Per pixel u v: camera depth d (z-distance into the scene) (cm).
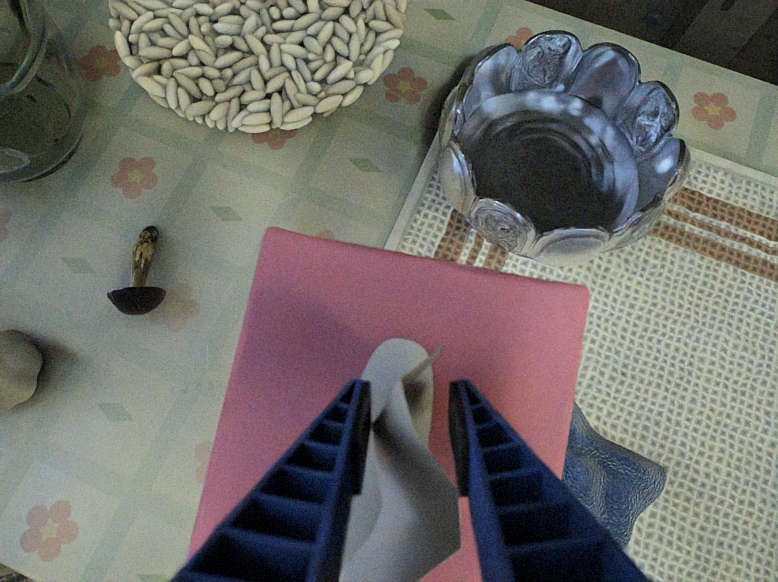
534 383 15.8
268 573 8.5
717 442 35.8
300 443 11.3
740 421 36.2
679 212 40.6
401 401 12.7
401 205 40.9
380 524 14.8
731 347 37.6
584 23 46.0
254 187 41.2
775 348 37.6
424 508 12.4
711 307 38.5
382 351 16.3
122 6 34.7
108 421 36.0
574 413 34.6
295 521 9.3
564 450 15.6
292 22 34.9
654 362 37.3
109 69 44.2
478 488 10.1
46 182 41.2
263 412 16.3
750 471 35.2
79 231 40.0
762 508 34.6
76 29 45.4
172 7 35.8
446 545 11.4
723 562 33.6
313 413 16.2
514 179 40.6
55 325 37.9
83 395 36.5
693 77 44.5
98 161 41.7
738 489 34.9
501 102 42.3
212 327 38.0
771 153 42.5
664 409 36.3
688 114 43.5
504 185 40.4
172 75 33.9
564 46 39.5
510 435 11.6
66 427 35.9
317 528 9.2
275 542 8.3
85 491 34.7
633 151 41.1
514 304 16.1
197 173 41.5
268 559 8.4
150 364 37.2
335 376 16.3
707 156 42.1
